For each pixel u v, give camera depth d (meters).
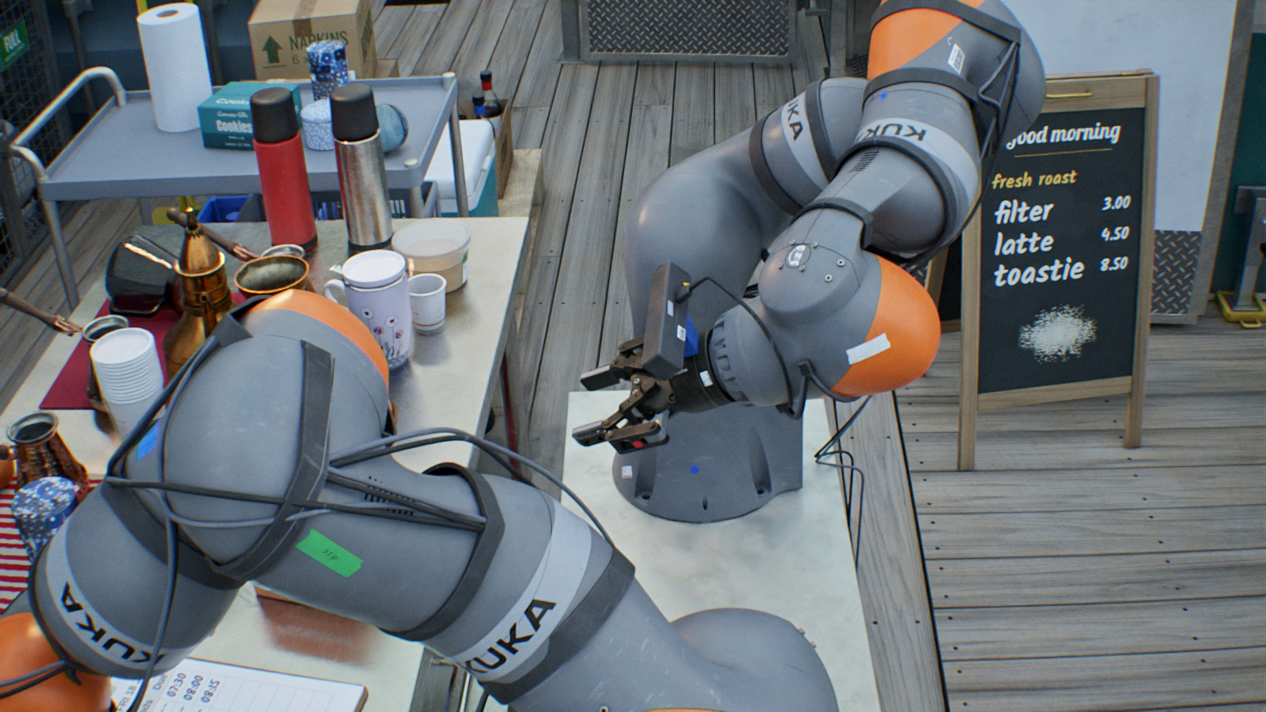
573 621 0.909
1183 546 2.778
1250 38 3.093
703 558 1.756
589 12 5.108
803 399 1.263
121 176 2.518
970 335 2.927
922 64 1.380
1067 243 2.891
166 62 2.608
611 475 1.910
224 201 3.403
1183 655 2.508
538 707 0.932
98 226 4.252
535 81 5.110
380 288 1.815
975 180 1.367
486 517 0.881
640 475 1.844
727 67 5.161
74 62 4.411
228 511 0.797
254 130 2.096
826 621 1.647
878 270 1.251
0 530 1.611
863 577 2.761
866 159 1.336
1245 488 2.926
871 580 2.752
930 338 1.254
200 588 0.928
